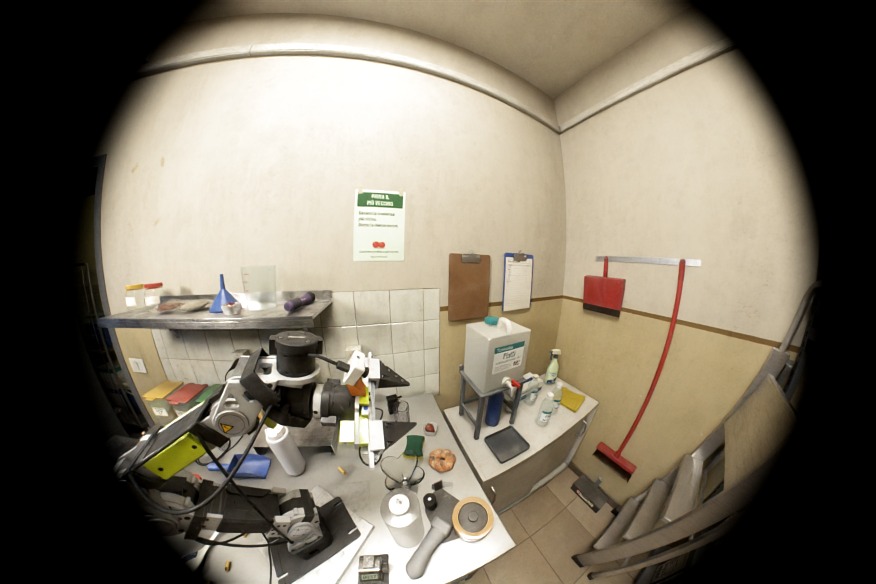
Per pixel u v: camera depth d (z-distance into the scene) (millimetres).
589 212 924
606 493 609
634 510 380
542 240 1021
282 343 176
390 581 136
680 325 489
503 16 426
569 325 1115
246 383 132
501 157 840
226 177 401
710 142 264
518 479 627
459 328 881
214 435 98
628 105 522
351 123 559
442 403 914
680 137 366
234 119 354
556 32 447
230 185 416
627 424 648
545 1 305
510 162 865
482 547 214
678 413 426
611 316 835
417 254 755
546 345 1181
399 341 777
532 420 786
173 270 345
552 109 951
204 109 275
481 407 667
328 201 591
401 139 649
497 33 529
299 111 464
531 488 750
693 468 248
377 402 746
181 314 283
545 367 1226
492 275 911
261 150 441
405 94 609
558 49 545
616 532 324
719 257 332
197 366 415
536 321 1094
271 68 351
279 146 469
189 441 75
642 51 320
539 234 1005
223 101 306
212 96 274
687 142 348
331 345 667
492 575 356
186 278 379
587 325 984
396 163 662
